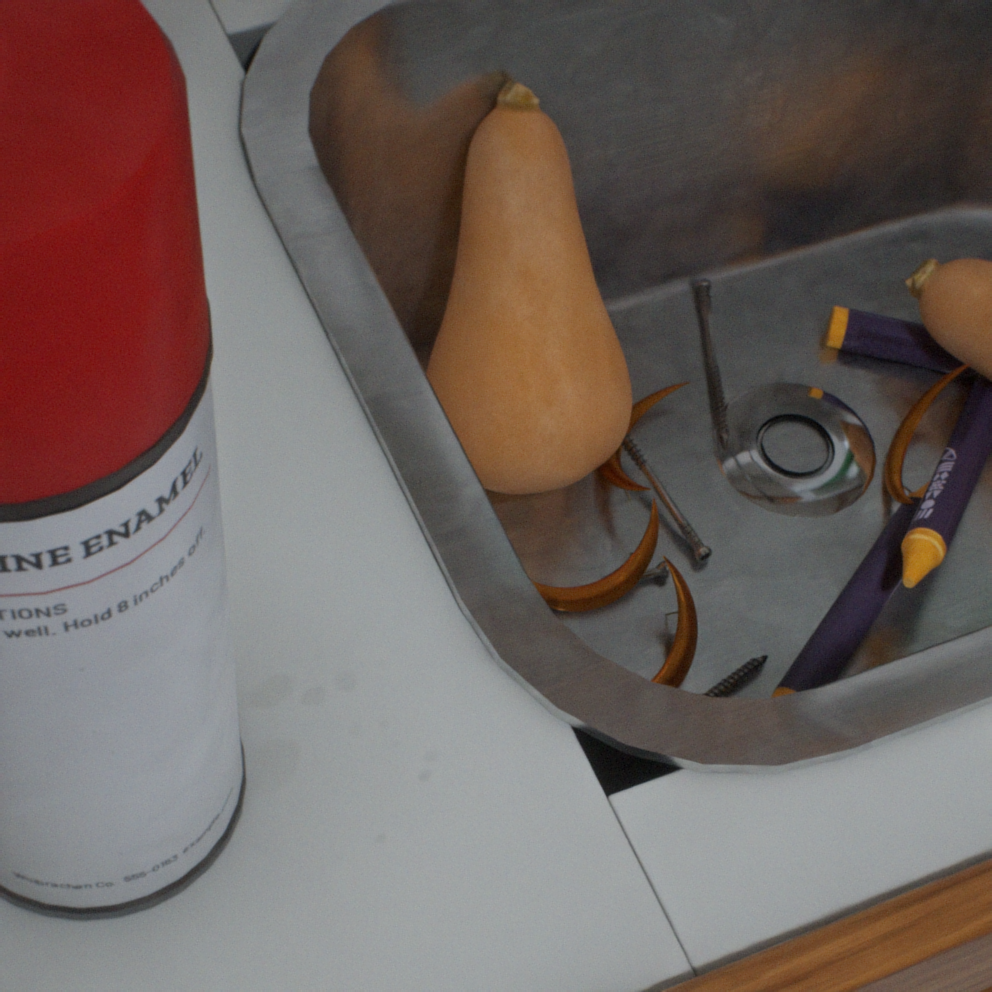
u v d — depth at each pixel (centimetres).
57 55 26.3
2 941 41.4
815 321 70.9
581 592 63.5
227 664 38.1
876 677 46.6
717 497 66.7
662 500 65.6
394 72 57.2
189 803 39.6
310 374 49.3
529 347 60.0
